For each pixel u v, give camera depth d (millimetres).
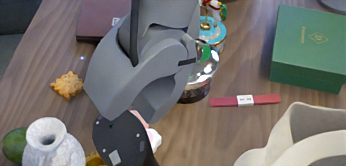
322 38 817
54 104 766
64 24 892
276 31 824
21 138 658
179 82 581
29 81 796
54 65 822
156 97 602
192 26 711
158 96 601
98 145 649
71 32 878
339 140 461
